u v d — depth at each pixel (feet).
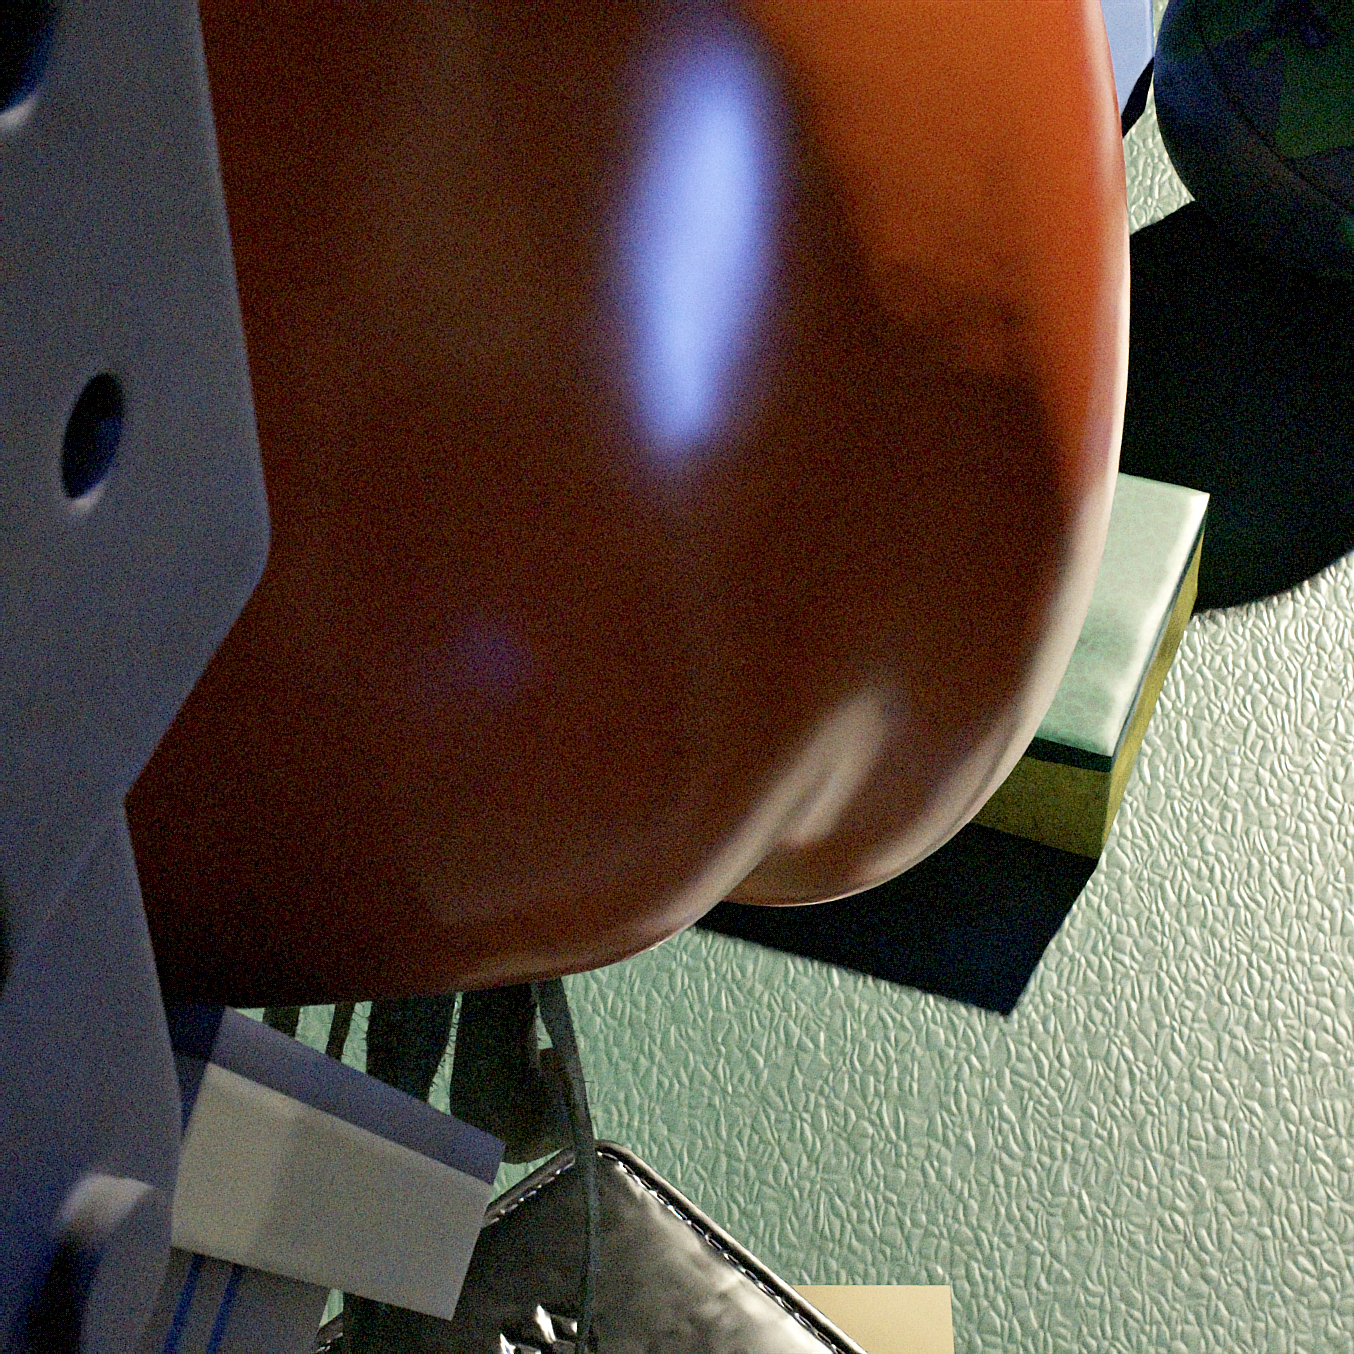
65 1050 0.279
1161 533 1.753
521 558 0.377
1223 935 1.679
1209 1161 1.593
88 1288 0.283
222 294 0.229
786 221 0.383
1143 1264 1.557
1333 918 1.686
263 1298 0.394
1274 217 1.899
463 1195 0.412
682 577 0.383
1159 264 2.008
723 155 0.379
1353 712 1.775
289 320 0.371
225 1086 0.326
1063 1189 1.584
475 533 0.376
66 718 0.222
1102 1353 1.526
